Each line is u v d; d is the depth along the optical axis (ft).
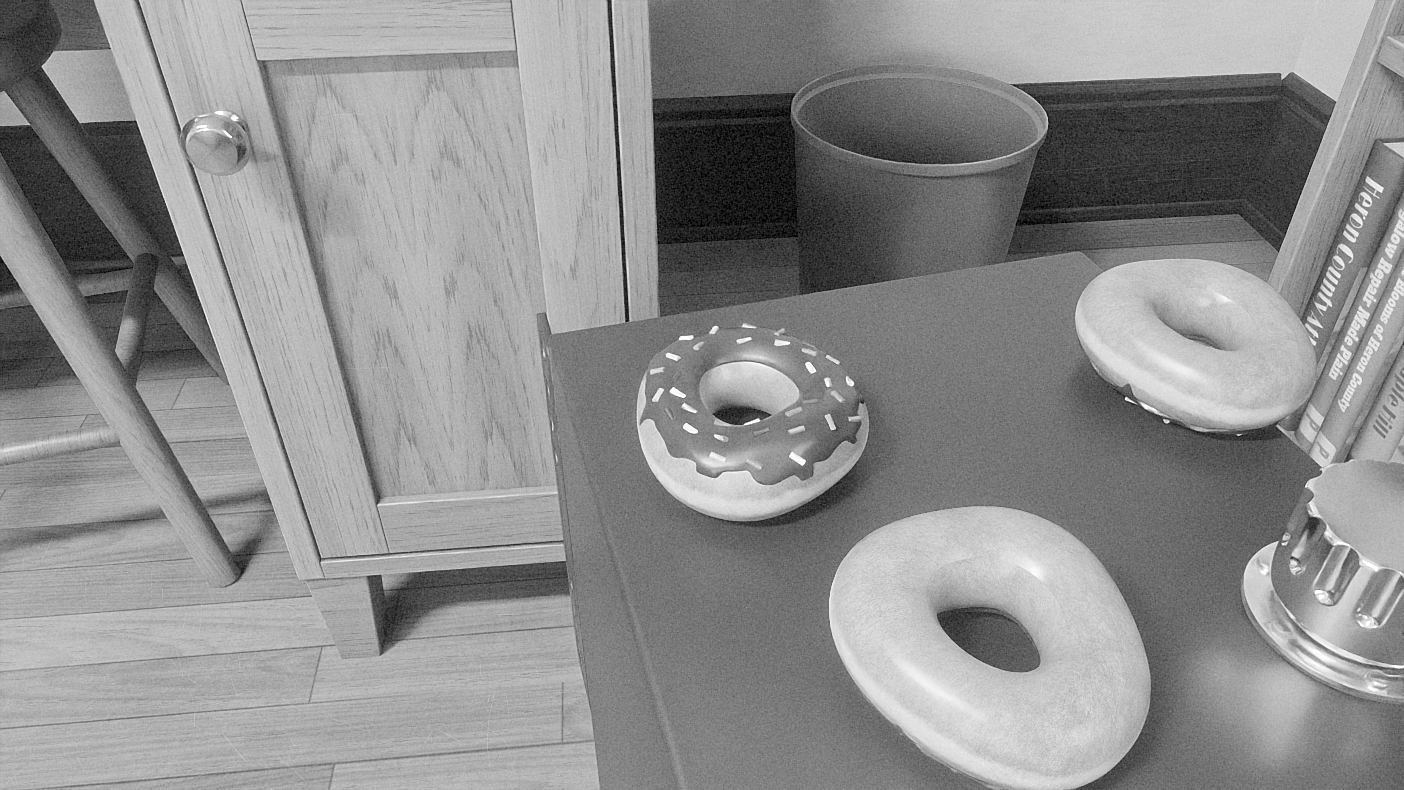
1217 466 1.447
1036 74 4.338
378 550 2.558
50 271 2.511
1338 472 1.192
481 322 2.217
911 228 3.238
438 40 1.824
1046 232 4.629
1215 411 1.430
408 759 2.572
